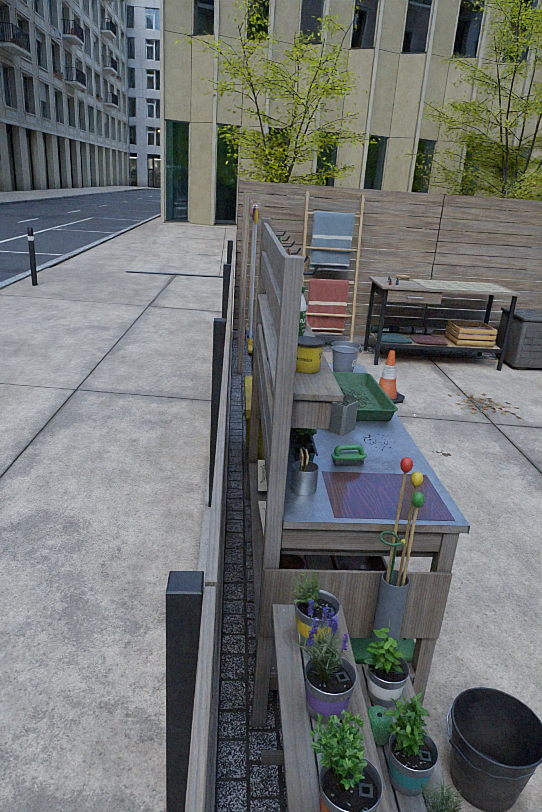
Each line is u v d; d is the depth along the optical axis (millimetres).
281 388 1561
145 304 8422
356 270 6319
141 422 4434
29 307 7770
